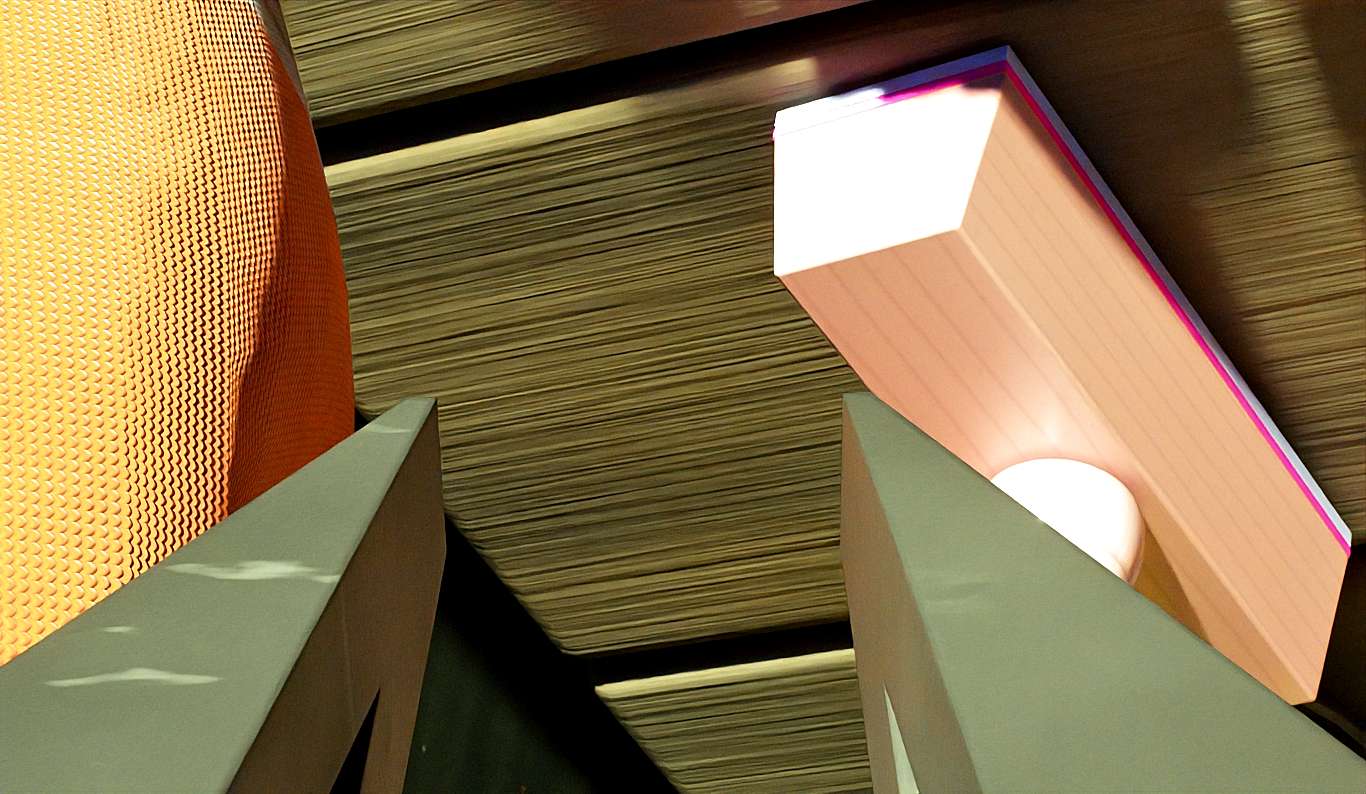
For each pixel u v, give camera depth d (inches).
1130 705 6.06
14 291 10.33
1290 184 16.56
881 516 6.93
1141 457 16.69
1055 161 16.25
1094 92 16.27
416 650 7.42
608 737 24.66
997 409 16.48
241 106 12.01
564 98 17.00
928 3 16.19
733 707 20.87
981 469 16.87
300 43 16.84
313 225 12.32
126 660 6.29
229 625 6.43
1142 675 6.17
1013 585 6.54
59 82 11.25
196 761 5.92
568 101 16.99
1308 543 18.06
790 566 19.64
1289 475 17.94
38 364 10.13
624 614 20.27
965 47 16.17
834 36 16.38
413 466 7.29
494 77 16.83
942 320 16.03
